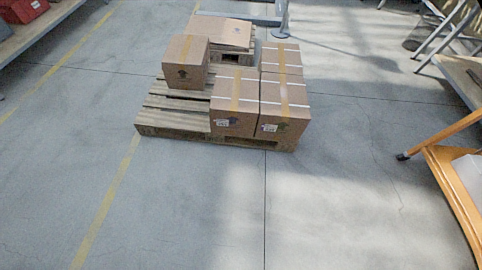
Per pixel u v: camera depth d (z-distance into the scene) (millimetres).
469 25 2246
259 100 1239
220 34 1945
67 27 2335
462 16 2334
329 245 1104
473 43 2186
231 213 1188
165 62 1375
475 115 1006
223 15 2452
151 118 1406
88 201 1211
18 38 1792
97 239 1097
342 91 1823
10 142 1437
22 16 1880
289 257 1066
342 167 1379
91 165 1346
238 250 1079
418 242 1129
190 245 1087
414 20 2608
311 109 1685
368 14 2696
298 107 1156
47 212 1173
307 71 1980
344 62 2078
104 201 1211
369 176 1345
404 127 1595
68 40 2186
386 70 2011
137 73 1904
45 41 2160
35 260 1043
